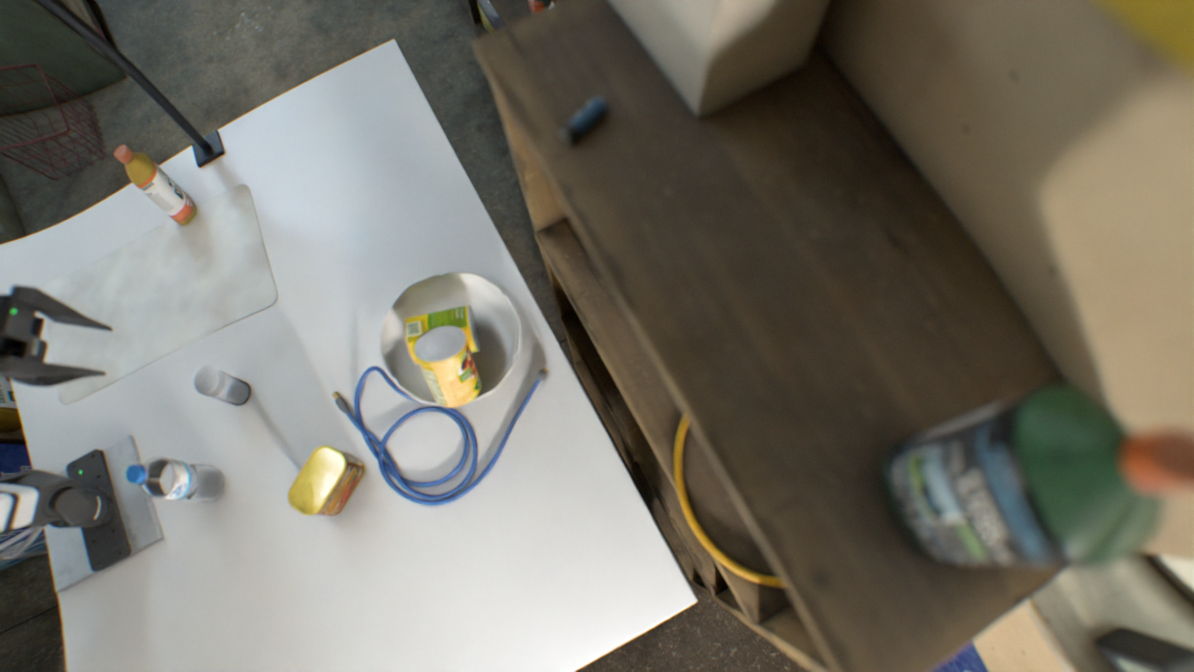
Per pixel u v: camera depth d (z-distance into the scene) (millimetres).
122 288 1109
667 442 873
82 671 922
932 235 538
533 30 612
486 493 987
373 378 1046
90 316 1095
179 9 2341
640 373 902
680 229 547
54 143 2171
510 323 1042
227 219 1139
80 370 755
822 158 562
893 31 499
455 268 1098
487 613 937
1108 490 264
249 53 2243
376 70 1224
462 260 1102
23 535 891
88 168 2135
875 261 533
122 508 977
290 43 2244
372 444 1009
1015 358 505
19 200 2102
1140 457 244
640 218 551
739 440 494
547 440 1007
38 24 2017
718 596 1159
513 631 929
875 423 494
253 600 949
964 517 374
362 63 1230
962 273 527
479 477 987
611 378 1311
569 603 938
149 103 2207
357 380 1046
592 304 934
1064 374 498
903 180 554
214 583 956
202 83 2216
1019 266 497
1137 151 350
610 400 1298
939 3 436
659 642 1640
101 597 951
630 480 985
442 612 939
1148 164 348
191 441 1024
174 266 1116
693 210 552
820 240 540
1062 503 284
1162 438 239
